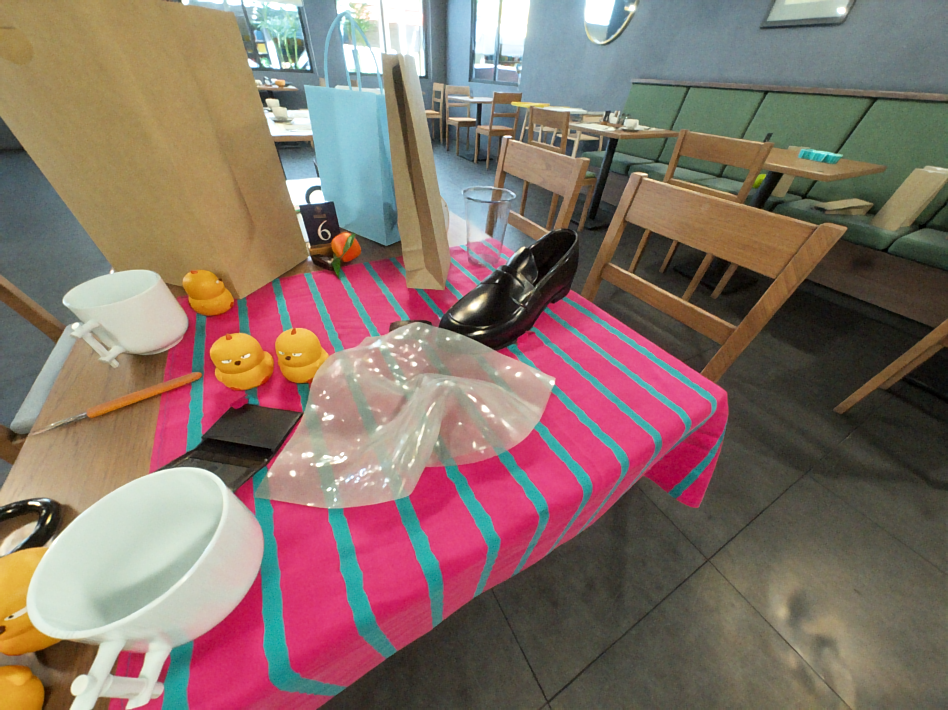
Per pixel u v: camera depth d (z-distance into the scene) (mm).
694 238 708
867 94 1980
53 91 343
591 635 799
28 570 184
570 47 3690
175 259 476
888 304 1891
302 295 519
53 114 363
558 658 765
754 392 1464
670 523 1011
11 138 4194
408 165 447
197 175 404
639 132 2415
